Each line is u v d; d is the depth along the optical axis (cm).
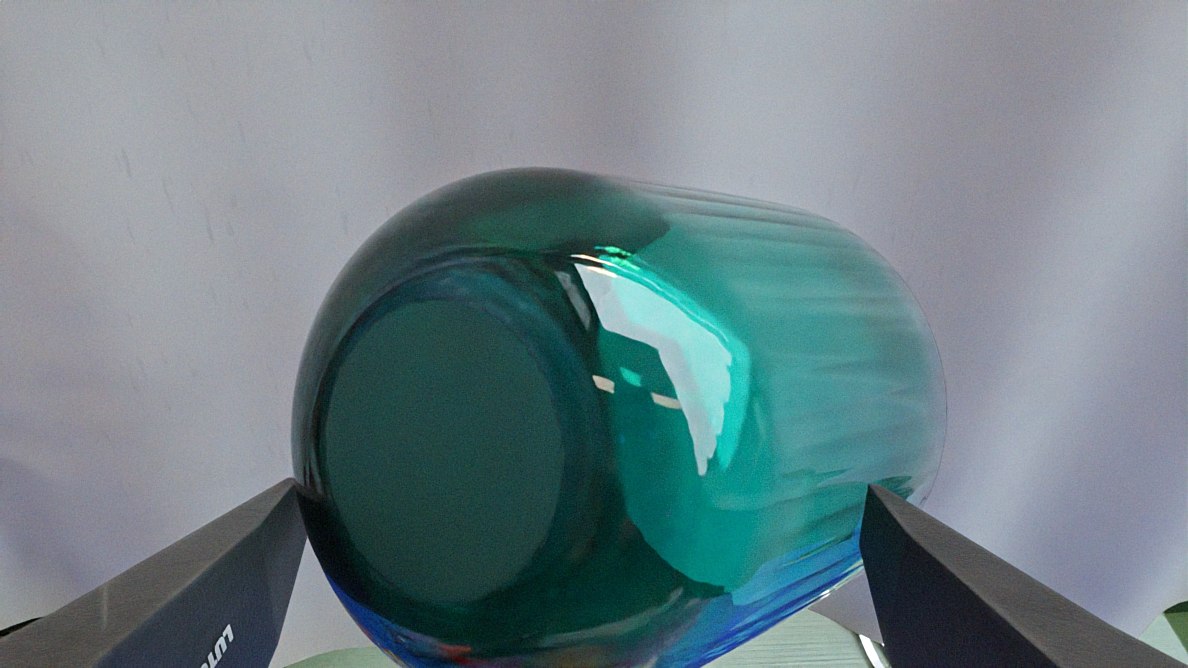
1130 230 27.9
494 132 25.5
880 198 28.4
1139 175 26.4
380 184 27.2
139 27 23.1
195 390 30.0
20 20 22.0
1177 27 23.3
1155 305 30.2
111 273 26.6
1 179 24.6
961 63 25.2
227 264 27.8
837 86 25.9
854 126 26.9
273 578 11.3
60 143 24.0
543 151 25.7
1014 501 36.3
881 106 26.5
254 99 24.7
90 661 8.0
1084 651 8.4
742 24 22.9
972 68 25.2
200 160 25.6
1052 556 38.3
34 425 30.9
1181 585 41.1
